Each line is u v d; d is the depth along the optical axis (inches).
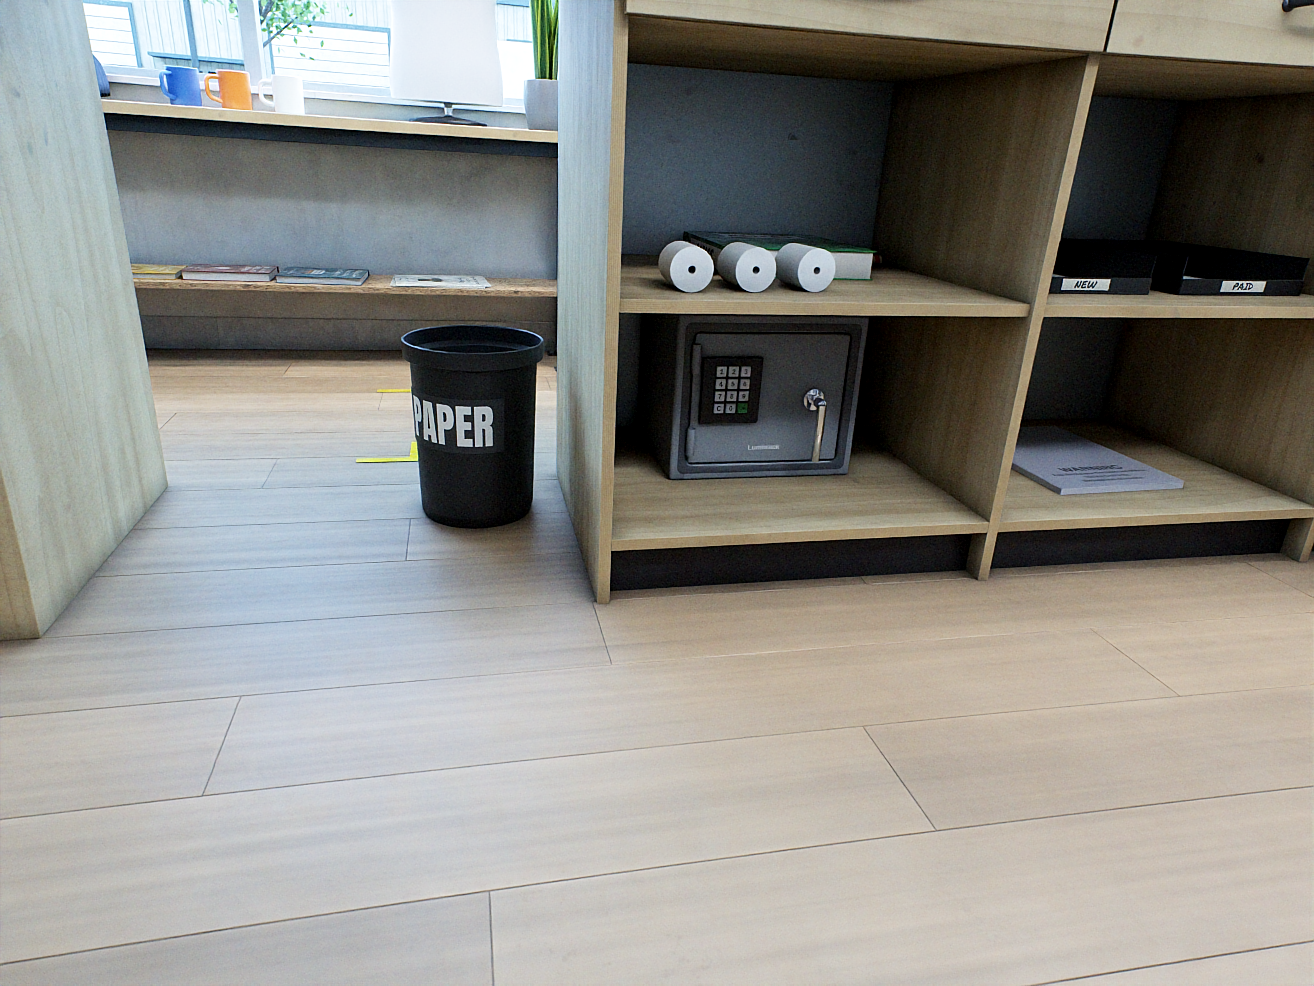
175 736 39.51
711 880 33.16
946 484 61.91
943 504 59.70
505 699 43.23
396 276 106.27
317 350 111.27
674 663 47.06
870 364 72.70
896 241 67.85
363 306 111.05
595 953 29.94
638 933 30.78
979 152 56.97
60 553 48.95
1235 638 53.07
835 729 42.34
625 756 39.63
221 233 104.62
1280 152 64.90
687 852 34.41
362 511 64.11
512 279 111.50
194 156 101.22
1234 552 64.81
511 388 59.40
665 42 50.29
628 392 71.87
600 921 31.17
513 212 110.94
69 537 50.10
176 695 42.33
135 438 60.51
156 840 33.79
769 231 69.62
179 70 91.45
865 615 53.20
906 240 66.36
